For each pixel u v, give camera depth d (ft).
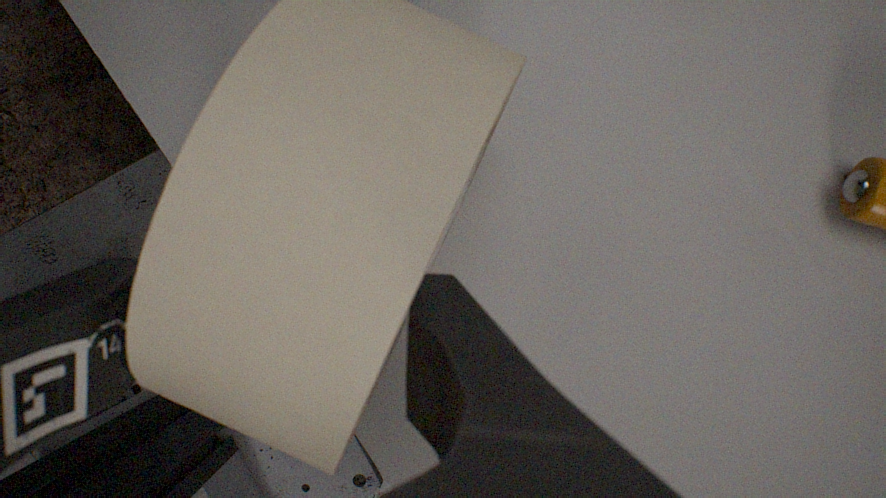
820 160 0.791
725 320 0.794
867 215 0.726
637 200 0.795
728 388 0.795
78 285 0.470
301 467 1.554
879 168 0.718
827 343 0.792
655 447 0.796
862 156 0.790
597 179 0.795
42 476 0.952
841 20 0.789
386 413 0.801
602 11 0.794
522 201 0.797
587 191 0.796
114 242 1.590
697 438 0.796
